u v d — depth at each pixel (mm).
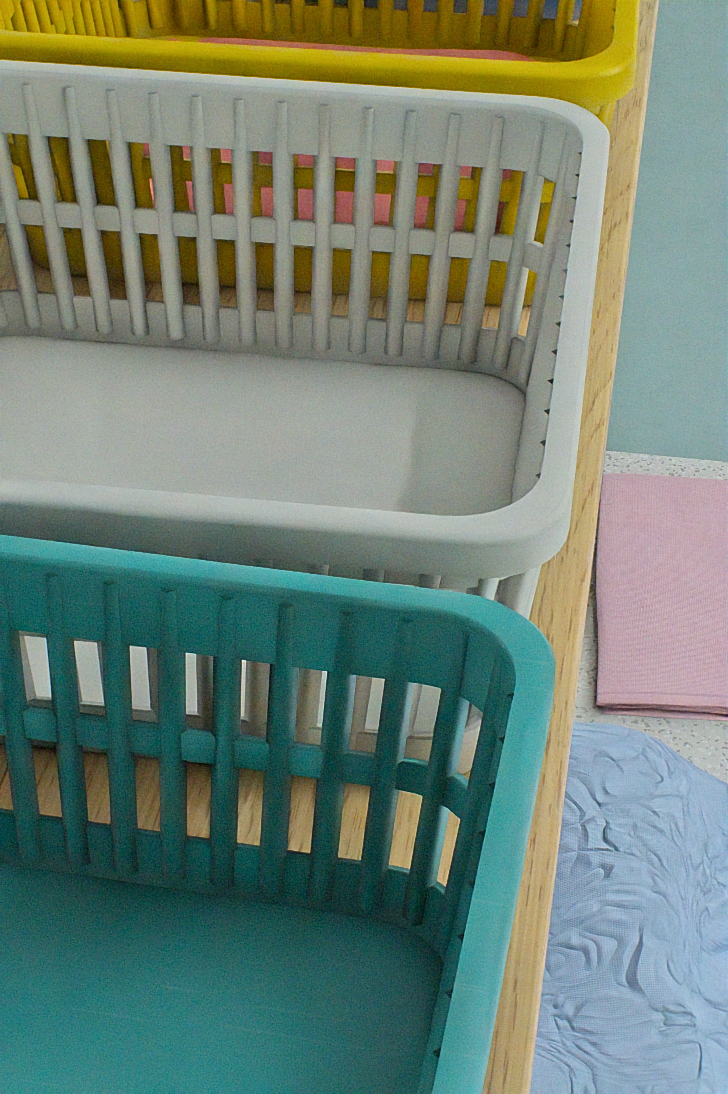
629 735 1198
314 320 871
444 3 1091
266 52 845
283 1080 598
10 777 642
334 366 878
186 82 825
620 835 1133
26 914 645
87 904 648
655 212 2246
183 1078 598
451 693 591
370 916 644
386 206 947
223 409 853
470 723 684
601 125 799
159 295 929
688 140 2189
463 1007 473
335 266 918
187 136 838
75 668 617
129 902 649
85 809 643
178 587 593
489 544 605
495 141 819
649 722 1316
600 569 1416
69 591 601
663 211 2244
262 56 844
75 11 1022
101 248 869
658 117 2179
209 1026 612
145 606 599
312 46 1079
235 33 1116
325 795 620
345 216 943
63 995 621
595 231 739
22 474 819
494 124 817
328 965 630
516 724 544
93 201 858
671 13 2108
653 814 1150
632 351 2356
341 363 880
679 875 1115
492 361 869
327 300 866
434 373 874
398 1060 603
